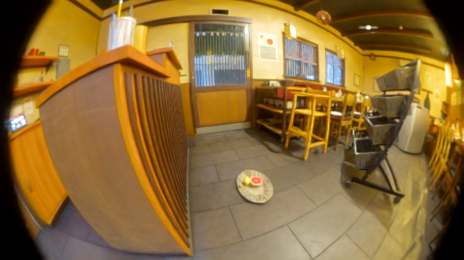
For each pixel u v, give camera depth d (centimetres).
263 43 213.4
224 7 166.9
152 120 44.0
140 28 26.0
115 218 29.7
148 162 32.8
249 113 248.4
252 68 219.6
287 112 169.6
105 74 18.3
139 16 124.2
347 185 88.3
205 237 63.5
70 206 43.8
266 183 107.5
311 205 81.1
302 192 95.4
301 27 219.6
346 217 62.0
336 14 168.0
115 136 23.8
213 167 137.0
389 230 33.0
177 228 42.2
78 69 13.1
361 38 224.9
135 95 29.3
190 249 50.2
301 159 143.7
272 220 74.5
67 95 13.7
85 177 22.1
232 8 171.3
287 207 83.4
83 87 16.2
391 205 49.9
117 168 26.1
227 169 133.3
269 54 224.6
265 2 179.2
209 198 95.7
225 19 171.7
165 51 64.1
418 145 84.3
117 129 23.6
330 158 139.0
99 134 21.8
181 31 164.8
